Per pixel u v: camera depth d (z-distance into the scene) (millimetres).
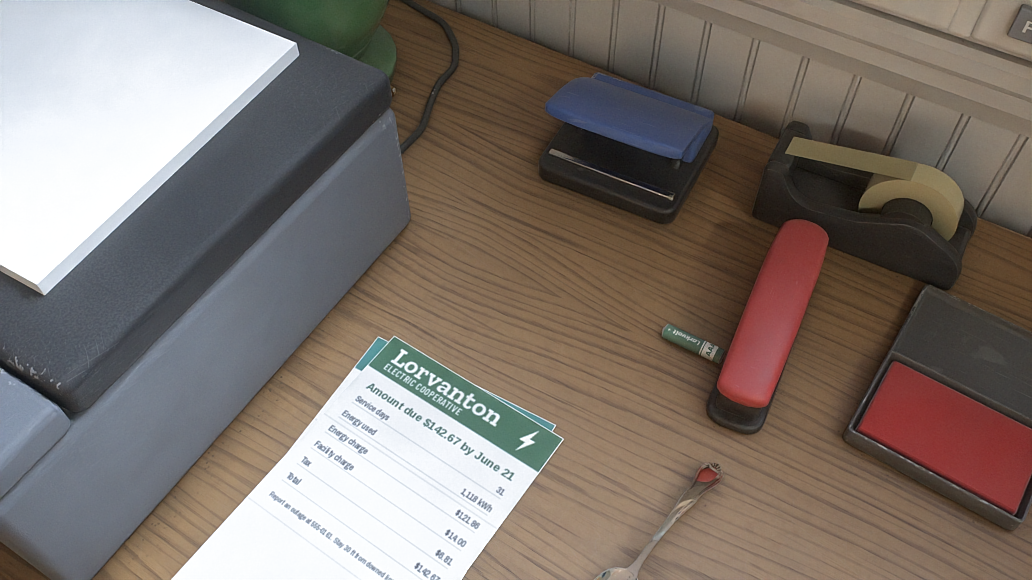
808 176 704
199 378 550
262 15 690
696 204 718
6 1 617
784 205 681
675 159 710
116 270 497
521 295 669
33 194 517
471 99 789
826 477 585
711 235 700
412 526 568
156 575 553
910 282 672
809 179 702
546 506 576
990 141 687
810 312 658
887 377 610
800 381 625
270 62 579
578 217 712
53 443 465
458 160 748
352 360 639
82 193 517
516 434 604
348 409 616
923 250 647
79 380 463
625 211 715
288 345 622
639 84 798
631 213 713
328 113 566
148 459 540
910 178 635
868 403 611
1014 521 552
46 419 455
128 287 491
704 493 580
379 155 619
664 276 678
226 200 525
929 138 713
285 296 593
